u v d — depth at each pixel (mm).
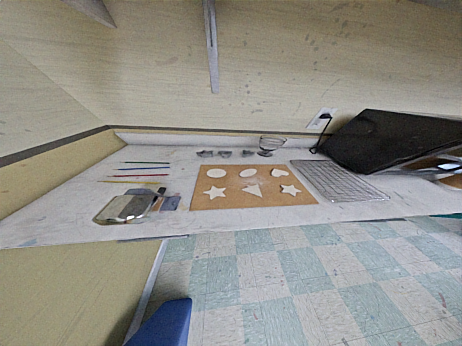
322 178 385
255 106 390
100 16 187
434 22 239
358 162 405
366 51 275
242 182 332
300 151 562
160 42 240
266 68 294
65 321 293
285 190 309
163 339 372
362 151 392
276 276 692
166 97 344
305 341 515
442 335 555
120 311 441
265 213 257
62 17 205
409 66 309
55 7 196
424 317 598
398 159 312
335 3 210
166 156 432
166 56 261
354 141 414
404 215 280
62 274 291
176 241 810
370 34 249
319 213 267
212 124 450
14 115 233
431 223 1088
